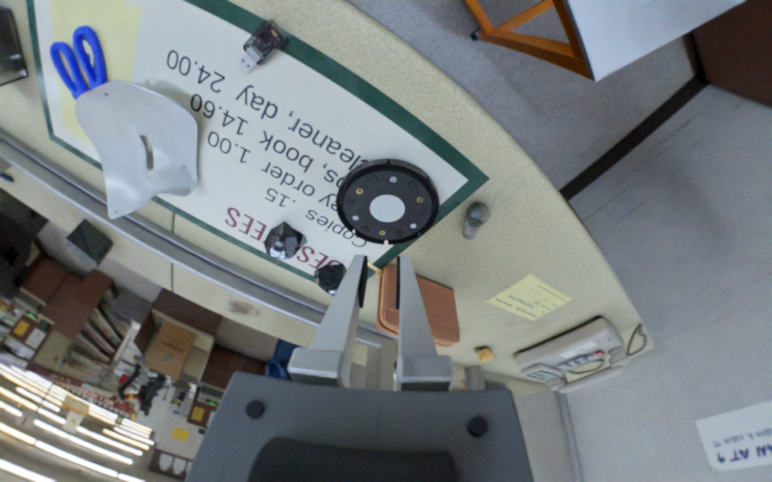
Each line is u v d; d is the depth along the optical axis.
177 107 0.173
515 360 0.571
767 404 0.254
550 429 0.768
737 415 0.302
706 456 0.317
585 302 0.374
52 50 0.127
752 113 0.450
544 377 0.508
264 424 0.066
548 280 0.332
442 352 0.529
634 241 0.816
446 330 0.296
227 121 0.204
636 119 0.912
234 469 0.053
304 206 0.269
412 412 0.071
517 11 0.728
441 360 0.090
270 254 0.274
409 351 0.098
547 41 0.395
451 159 0.219
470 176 0.229
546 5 0.564
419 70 0.170
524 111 1.012
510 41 0.528
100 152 0.201
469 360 0.566
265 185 0.252
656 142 0.827
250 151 0.225
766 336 0.312
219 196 0.265
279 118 0.202
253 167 0.238
